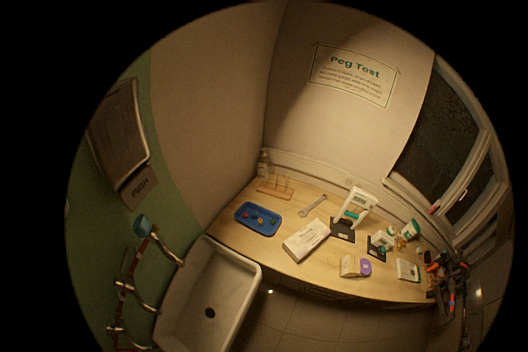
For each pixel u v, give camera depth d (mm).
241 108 314
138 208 117
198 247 383
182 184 270
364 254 501
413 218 532
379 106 238
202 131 237
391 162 426
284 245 434
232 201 576
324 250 488
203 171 340
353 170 578
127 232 87
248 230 492
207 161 335
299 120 464
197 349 192
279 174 780
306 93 327
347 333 785
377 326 795
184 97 88
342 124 407
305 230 472
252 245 455
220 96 189
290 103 394
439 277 419
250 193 628
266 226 514
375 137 378
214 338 262
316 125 461
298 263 440
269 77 268
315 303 990
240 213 525
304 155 609
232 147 422
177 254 298
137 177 66
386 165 455
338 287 398
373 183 575
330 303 998
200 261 411
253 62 131
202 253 416
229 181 523
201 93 123
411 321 711
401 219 597
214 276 433
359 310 947
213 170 388
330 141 505
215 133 293
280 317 874
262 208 535
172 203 236
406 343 477
